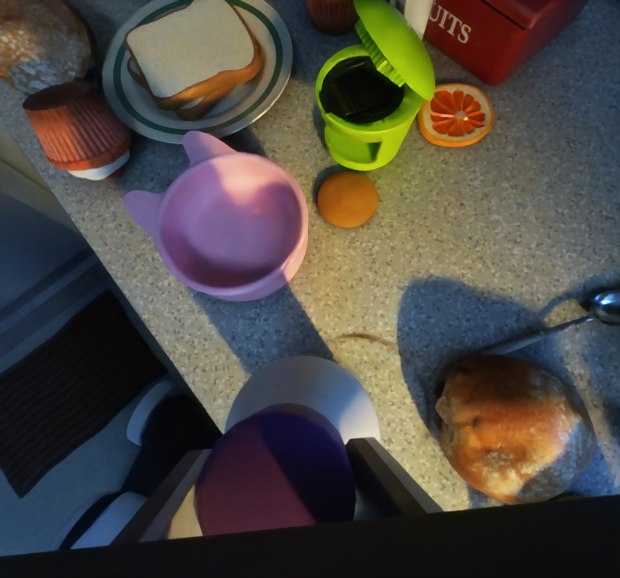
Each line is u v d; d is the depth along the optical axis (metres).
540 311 0.280
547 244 0.294
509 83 0.335
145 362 1.181
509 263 0.291
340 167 0.323
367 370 0.276
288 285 0.297
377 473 0.070
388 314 0.286
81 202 0.328
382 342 0.280
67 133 0.270
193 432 0.943
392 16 0.218
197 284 0.241
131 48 0.321
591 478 0.249
